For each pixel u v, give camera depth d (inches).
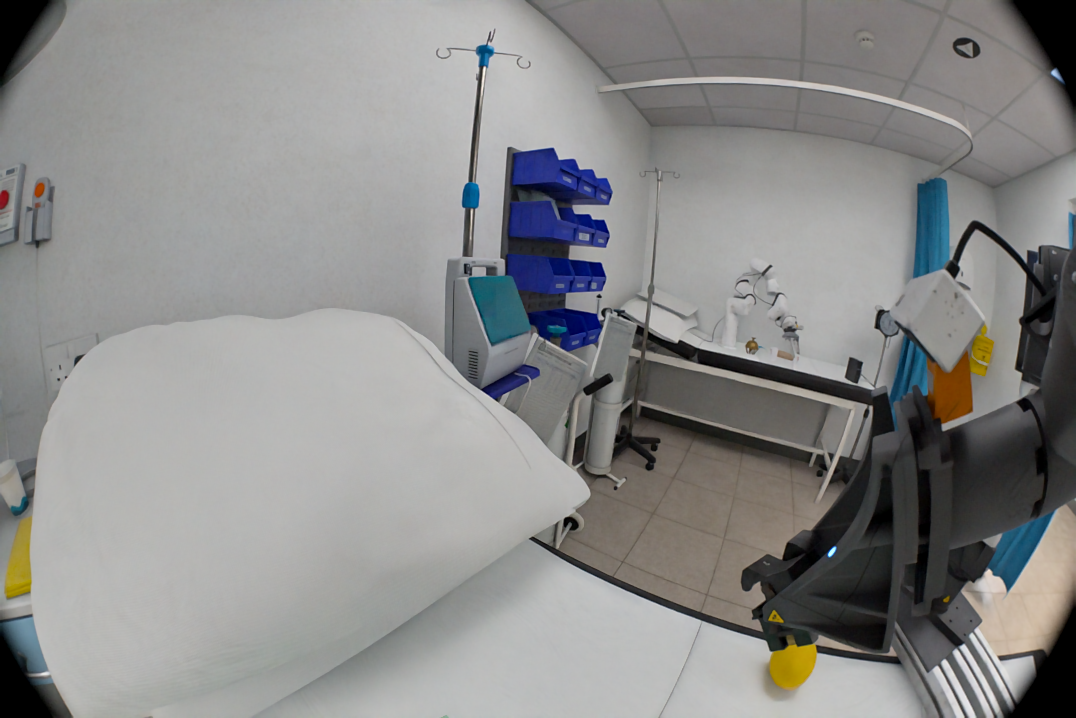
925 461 2.44
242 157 19.22
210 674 3.28
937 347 2.27
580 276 50.71
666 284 96.60
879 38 17.51
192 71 11.86
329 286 29.75
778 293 64.91
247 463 7.10
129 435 5.02
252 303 23.71
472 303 26.13
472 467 11.38
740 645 10.57
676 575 46.38
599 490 70.20
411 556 8.36
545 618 13.37
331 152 25.89
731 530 55.56
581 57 52.95
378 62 25.73
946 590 5.33
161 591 3.45
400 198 33.71
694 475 75.35
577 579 15.85
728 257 83.99
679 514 61.76
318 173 25.59
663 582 45.21
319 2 17.46
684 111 72.84
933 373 3.00
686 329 80.83
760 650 9.96
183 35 9.12
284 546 6.18
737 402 89.13
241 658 4.10
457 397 13.81
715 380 92.39
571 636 12.36
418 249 37.40
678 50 46.18
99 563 2.48
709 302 89.81
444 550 9.26
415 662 10.12
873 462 2.97
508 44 38.38
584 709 8.69
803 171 65.08
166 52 8.74
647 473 76.68
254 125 18.94
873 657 6.61
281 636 5.11
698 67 50.31
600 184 54.76
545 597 14.62
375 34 23.89
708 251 87.11
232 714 4.11
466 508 10.73
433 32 28.93
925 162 39.36
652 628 12.52
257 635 4.54
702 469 77.79
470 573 14.57
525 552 17.44
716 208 82.93
